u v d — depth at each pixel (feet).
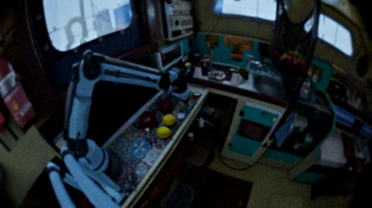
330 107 1.524
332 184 1.062
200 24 3.371
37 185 1.178
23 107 0.439
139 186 1.195
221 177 3.556
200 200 3.013
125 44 1.826
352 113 1.184
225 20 2.917
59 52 0.902
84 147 0.930
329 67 1.665
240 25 2.807
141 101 2.376
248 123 2.703
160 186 2.020
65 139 0.934
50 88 0.821
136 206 1.661
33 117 0.565
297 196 2.119
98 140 1.612
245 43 4.169
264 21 2.334
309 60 1.240
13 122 0.377
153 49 2.235
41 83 0.699
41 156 0.733
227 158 4.101
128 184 1.245
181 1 2.491
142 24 1.949
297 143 2.460
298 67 1.729
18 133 0.437
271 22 2.238
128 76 1.090
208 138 2.877
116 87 1.757
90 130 1.457
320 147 1.860
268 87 3.065
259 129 2.633
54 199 1.263
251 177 3.330
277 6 1.543
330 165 1.396
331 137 1.884
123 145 1.735
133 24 1.807
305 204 1.690
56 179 0.270
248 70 3.052
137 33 1.964
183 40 3.218
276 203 2.290
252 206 2.509
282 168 3.228
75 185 0.462
